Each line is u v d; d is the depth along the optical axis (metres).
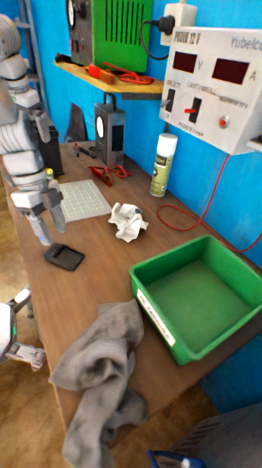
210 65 0.450
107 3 0.568
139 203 0.776
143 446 0.917
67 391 0.350
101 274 0.528
